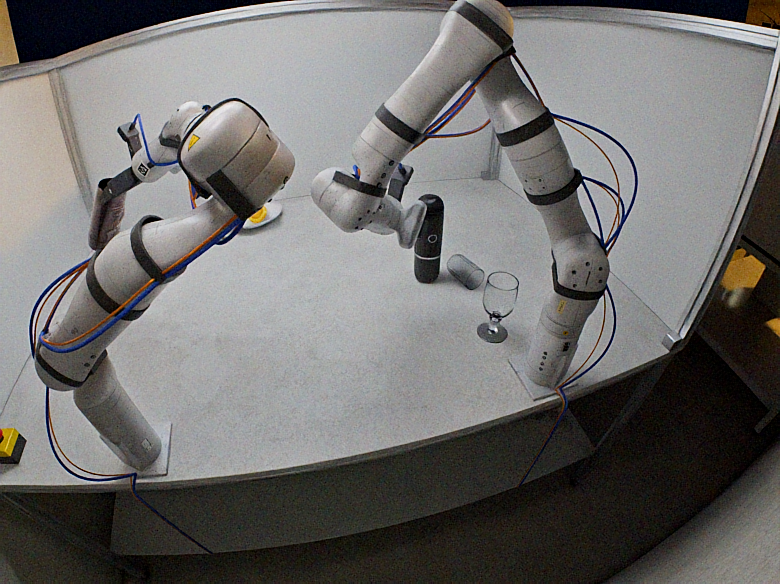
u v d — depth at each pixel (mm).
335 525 1084
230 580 1068
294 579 1100
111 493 1162
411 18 1228
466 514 1314
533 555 1147
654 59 724
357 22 1196
